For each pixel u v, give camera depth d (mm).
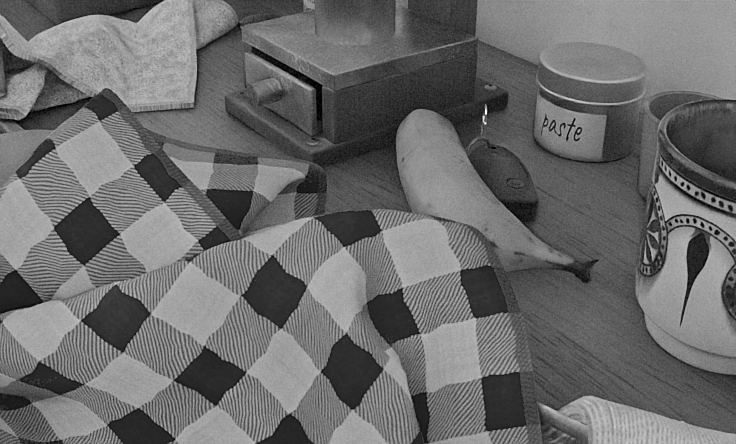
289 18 574
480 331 309
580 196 494
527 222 470
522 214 467
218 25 692
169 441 320
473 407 301
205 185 350
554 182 507
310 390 305
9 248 310
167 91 599
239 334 310
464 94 562
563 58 530
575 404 285
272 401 313
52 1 718
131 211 328
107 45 601
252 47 560
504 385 300
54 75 594
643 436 264
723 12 521
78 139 326
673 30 556
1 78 554
